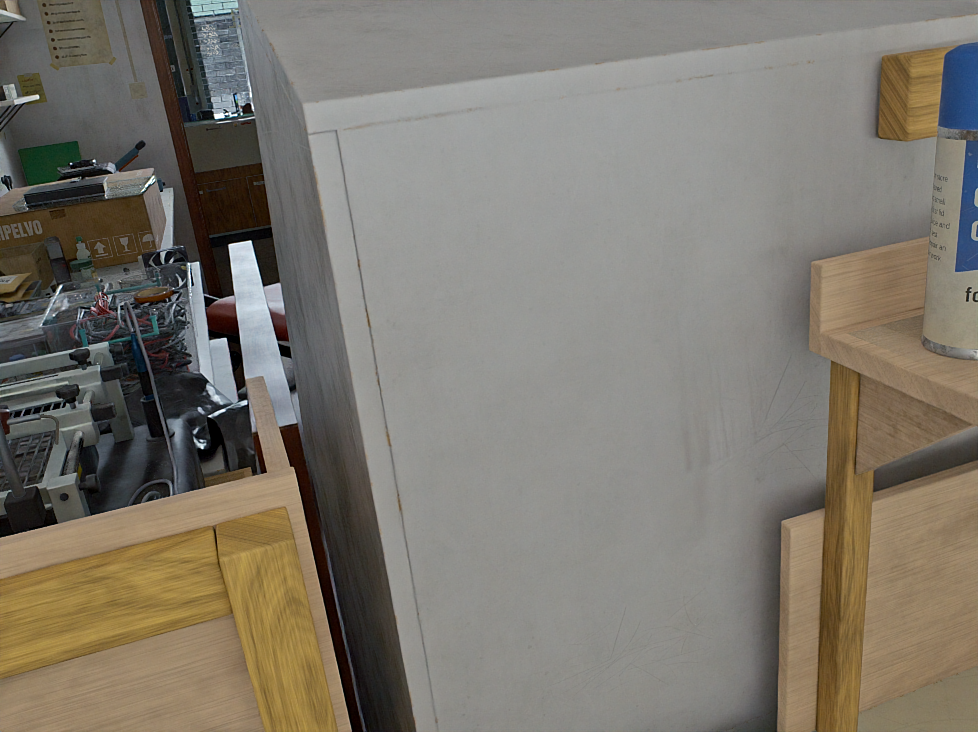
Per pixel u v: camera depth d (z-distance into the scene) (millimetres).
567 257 606
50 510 860
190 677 577
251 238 6825
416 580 650
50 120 4575
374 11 676
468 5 686
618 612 725
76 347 1785
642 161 602
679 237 630
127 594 520
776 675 814
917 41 643
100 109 4635
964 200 522
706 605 755
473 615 678
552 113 570
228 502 546
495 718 718
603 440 665
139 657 560
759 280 665
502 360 615
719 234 640
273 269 5861
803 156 643
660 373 663
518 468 648
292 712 557
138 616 527
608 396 654
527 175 578
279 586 526
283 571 523
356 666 1397
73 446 888
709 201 629
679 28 629
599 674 740
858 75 636
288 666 546
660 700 774
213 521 547
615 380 651
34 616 506
